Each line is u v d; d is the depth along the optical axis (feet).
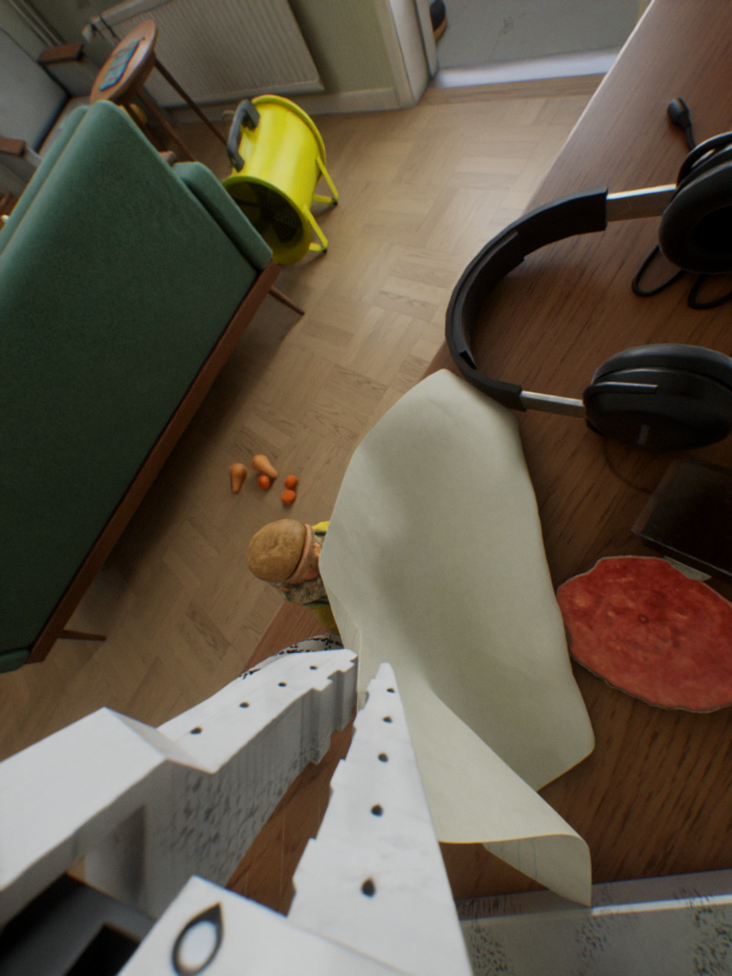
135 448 4.020
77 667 5.143
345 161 5.461
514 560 0.677
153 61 5.162
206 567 4.572
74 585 4.227
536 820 0.396
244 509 4.547
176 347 3.820
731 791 0.555
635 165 0.873
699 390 0.517
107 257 2.968
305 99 5.985
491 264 0.877
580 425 0.778
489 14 4.929
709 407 0.519
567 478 0.763
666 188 0.693
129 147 2.741
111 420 3.654
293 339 4.955
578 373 0.807
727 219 0.660
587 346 0.814
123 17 6.219
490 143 4.350
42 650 4.306
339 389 4.382
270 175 4.162
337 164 5.526
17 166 7.517
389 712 0.246
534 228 0.850
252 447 4.764
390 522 0.699
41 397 3.082
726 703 0.555
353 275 4.773
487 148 4.350
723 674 0.558
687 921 0.504
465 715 0.721
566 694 0.626
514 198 4.006
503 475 0.702
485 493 0.709
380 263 4.621
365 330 4.443
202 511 4.861
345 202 5.219
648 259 0.795
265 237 5.119
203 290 3.749
